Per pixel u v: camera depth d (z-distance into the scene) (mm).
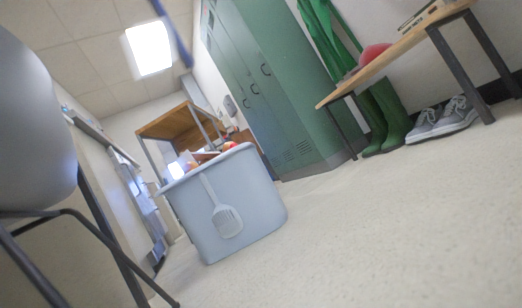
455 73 833
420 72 1225
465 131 883
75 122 1090
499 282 276
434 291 314
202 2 2275
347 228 635
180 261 1379
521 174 452
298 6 1615
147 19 3230
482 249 337
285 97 1653
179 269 1202
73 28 2796
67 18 2648
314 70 1739
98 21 2880
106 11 2814
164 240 2246
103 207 998
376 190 792
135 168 2301
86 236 958
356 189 919
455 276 319
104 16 2860
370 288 381
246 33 1713
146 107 5300
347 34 1474
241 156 990
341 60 1542
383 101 1292
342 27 1481
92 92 4045
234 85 2339
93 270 939
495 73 979
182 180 966
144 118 5234
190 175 963
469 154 669
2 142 404
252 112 2258
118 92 4430
